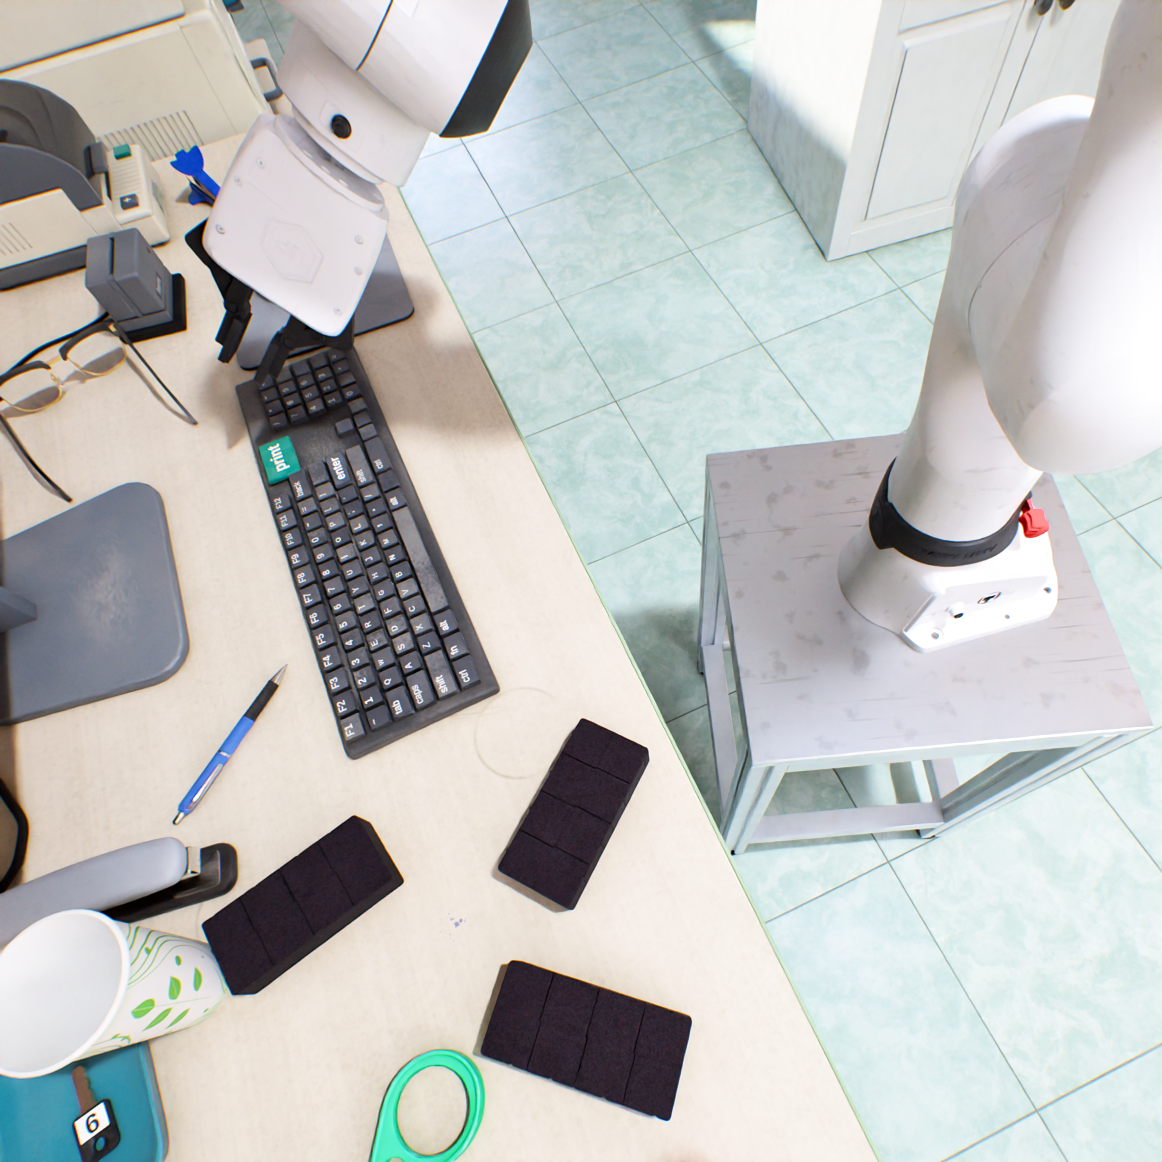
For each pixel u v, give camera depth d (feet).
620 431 5.250
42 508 2.100
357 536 1.891
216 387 2.257
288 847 1.614
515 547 1.909
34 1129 1.407
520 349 5.690
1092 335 1.149
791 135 5.840
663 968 1.446
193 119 2.919
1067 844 3.802
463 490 2.004
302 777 1.683
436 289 2.369
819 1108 1.324
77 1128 1.394
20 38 2.548
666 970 1.444
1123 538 4.543
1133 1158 3.229
